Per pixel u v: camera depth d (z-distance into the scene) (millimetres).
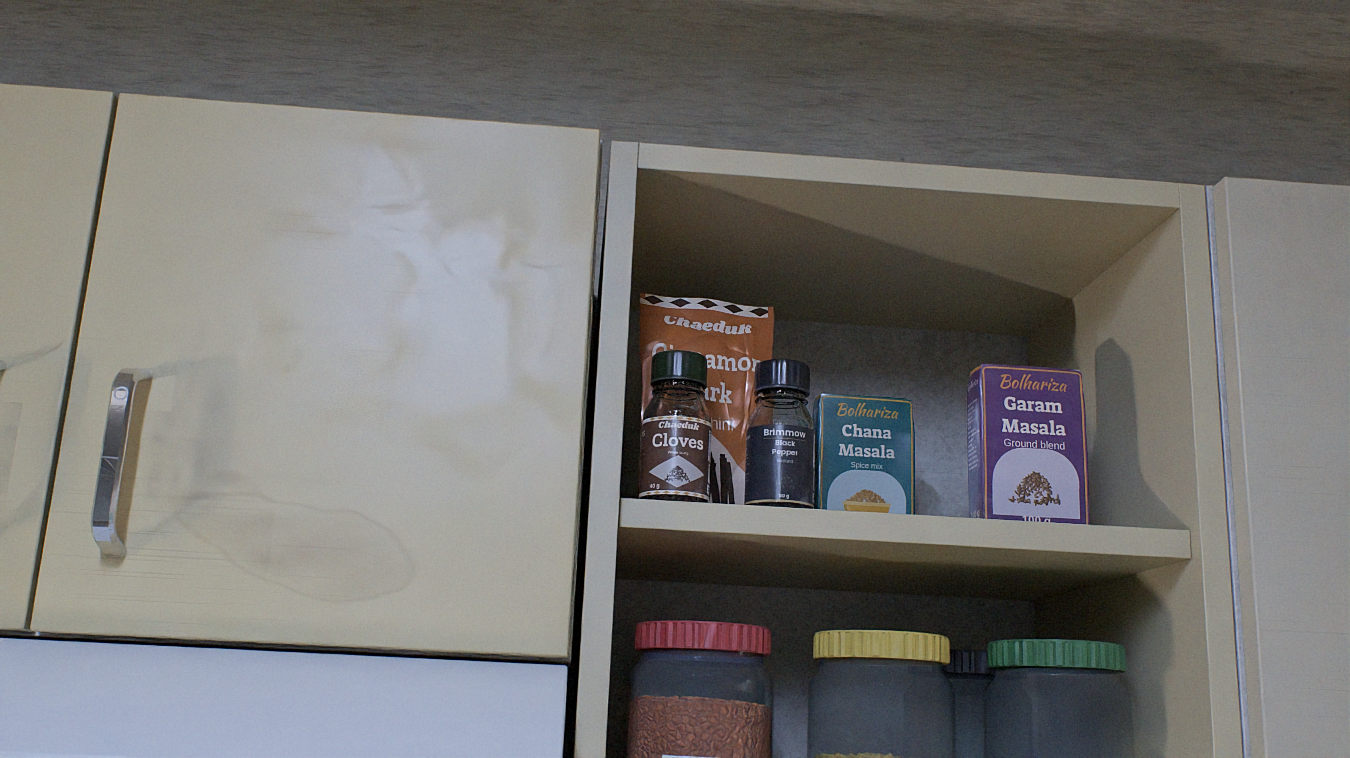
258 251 790
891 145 1197
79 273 777
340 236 796
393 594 745
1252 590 788
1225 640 797
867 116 1203
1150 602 876
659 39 1206
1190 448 833
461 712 676
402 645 738
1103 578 932
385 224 800
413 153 814
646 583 1072
